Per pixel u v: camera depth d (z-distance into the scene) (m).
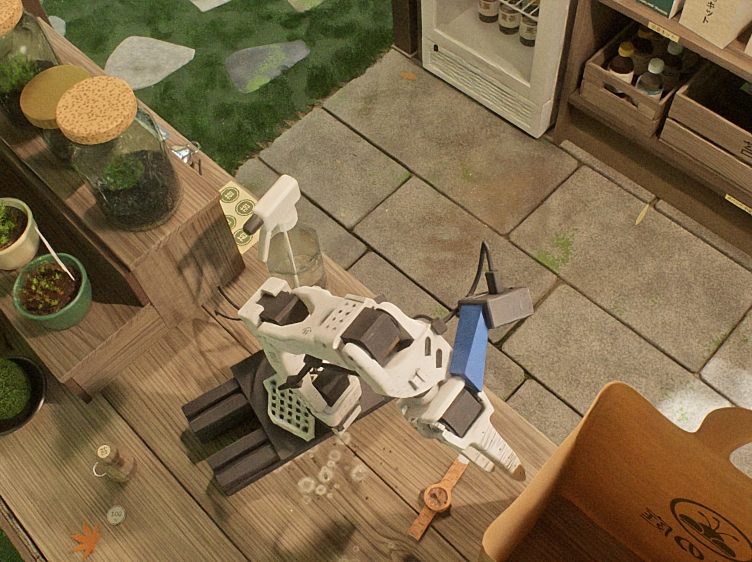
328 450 0.918
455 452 0.904
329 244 2.078
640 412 0.606
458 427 0.584
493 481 0.882
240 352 0.995
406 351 0.588
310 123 2.308
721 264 1.946
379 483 0.892
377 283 2.004
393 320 0.586
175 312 1.001
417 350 0.588
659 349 1.854
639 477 0.688
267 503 0.891
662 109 1.849
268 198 0.850
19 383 0.941
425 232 2.072
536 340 1.883
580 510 0.857
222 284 1.043
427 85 2.348
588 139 2.123
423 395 0.597
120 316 0.938
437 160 2.195
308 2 2.590
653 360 1.829
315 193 2.171
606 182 2.107
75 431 0.957
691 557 0.728
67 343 0.925
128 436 0.948
